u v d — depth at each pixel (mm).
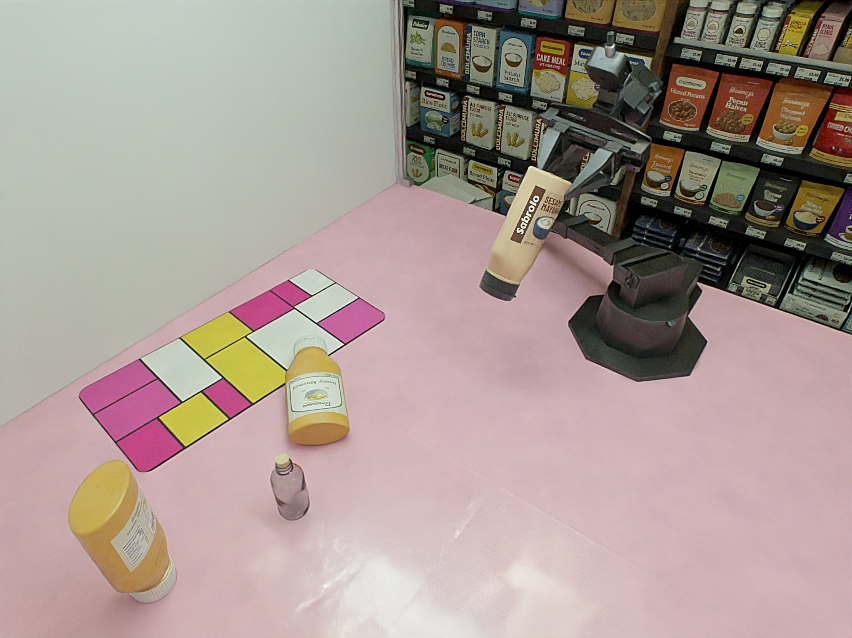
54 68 716
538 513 725
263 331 983
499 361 929
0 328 781
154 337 977
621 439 811
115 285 895
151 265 932
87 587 658
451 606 640
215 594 651
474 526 712
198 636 618
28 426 834
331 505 735
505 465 779
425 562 678
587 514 724
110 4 739
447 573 668
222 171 974
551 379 899
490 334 978
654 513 724
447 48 2405
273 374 907
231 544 696
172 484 760
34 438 818
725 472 769
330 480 763
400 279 1096
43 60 703
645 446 802
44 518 723
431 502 738
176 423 834
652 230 2315
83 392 880
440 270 1118
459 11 2279
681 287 983
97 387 888
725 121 1951
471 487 754
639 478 763
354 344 961
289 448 802
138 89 809
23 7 667
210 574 669
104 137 796
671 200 2188
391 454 794
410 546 693
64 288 832
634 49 2049
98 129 786
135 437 815
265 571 671
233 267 1074
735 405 857
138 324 955
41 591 655
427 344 960
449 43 2387
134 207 871
